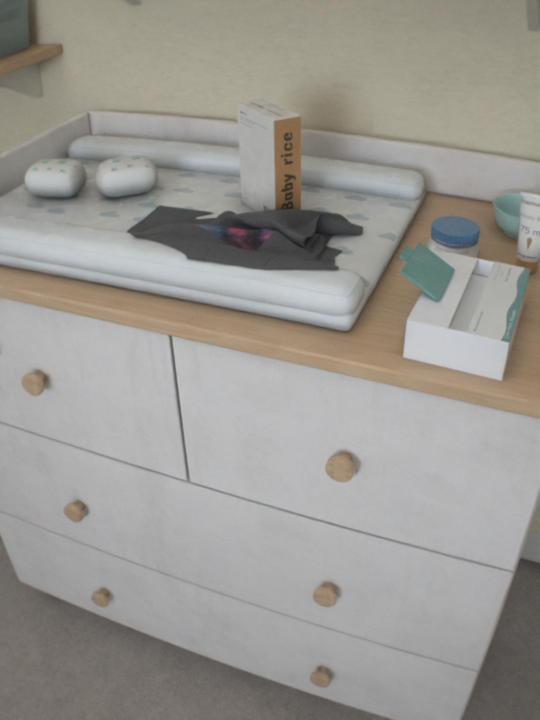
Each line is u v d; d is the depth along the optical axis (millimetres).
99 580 1380
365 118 1253
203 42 1283
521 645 1489
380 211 1112
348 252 997
